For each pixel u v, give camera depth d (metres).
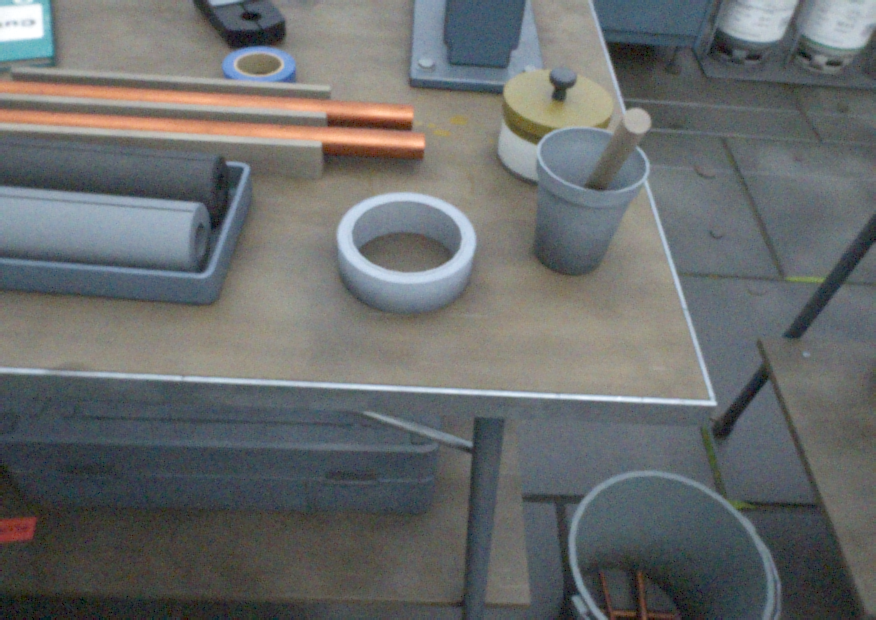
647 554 1.191
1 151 0.507
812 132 2.253
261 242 0.540
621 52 2.500
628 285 0.540
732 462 1.403
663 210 1.921
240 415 0.851
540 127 0.573
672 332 0.511
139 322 0.479
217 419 0.844
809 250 1.856
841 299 1.741
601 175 0.458
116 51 0.706
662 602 1.199
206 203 0.513
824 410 1.120
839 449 1.073
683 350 0.501
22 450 0.825
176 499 0.908
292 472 0.869
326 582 0.880
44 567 0.866
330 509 0.934
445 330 0.496
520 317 0.510
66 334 0.468
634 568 1.223
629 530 1.162
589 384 0.474
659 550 1.175
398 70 0.724
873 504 1.014
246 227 0.550
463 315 0.507
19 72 0.615
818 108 2.348
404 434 0.853
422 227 0.555
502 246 0.559
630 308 0.524
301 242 0.544
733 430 1.455
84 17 0.746
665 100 2.306
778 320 1.676
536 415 0.479
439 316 0.504
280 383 0.456
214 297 0.491
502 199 0.598
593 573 1.223
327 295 0.509
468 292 0.522
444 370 0.472
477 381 0.468
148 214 0.474
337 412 0.866
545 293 0.528
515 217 0.583
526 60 0.734
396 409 0.474
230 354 0.467
